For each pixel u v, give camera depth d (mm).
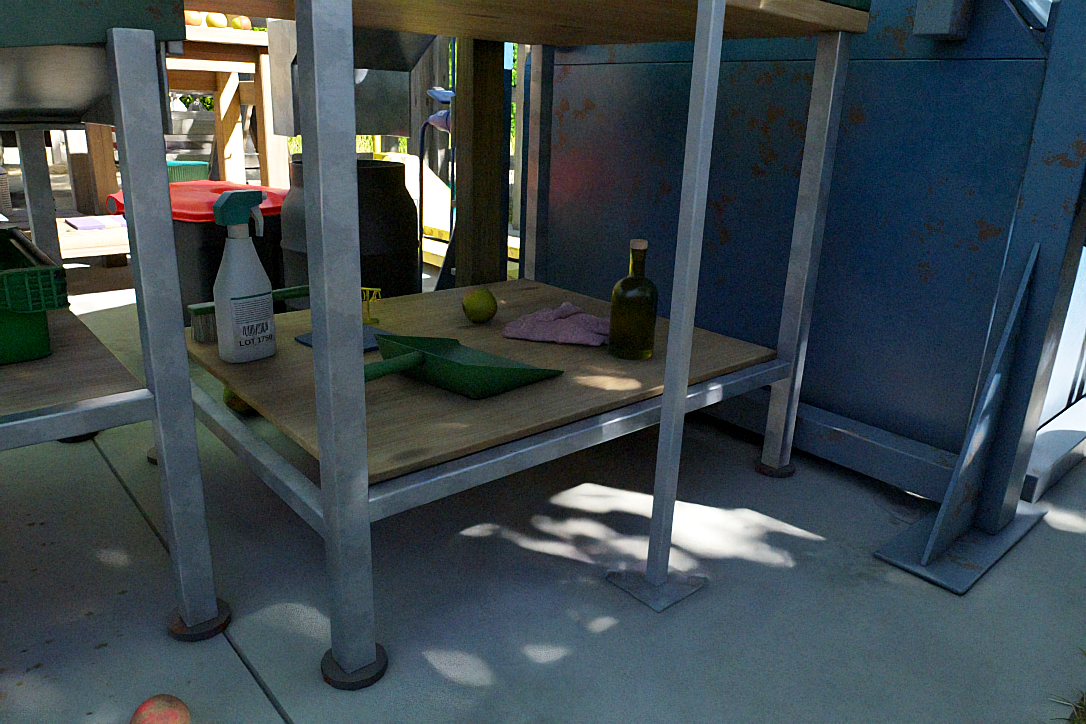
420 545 1195
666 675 937
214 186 2025
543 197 1873
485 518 1282
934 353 1392
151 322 840
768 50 1533
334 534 846
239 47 2590
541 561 1166
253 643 961
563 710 875
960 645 1006
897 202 1394
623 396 1162
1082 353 1784
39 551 1131
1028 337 1170
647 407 1164
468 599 1068
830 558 1202
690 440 1622
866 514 1341
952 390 1379
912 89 1337
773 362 1402
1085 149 1068
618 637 1002
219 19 2558
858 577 1153
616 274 1967
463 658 952
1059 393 1732
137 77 768
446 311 1601
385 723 845
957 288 1341
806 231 1337
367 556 871
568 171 2032
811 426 1490
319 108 699
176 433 890
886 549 1213
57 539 1164
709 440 1625
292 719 844
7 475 1351
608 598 1083
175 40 805
